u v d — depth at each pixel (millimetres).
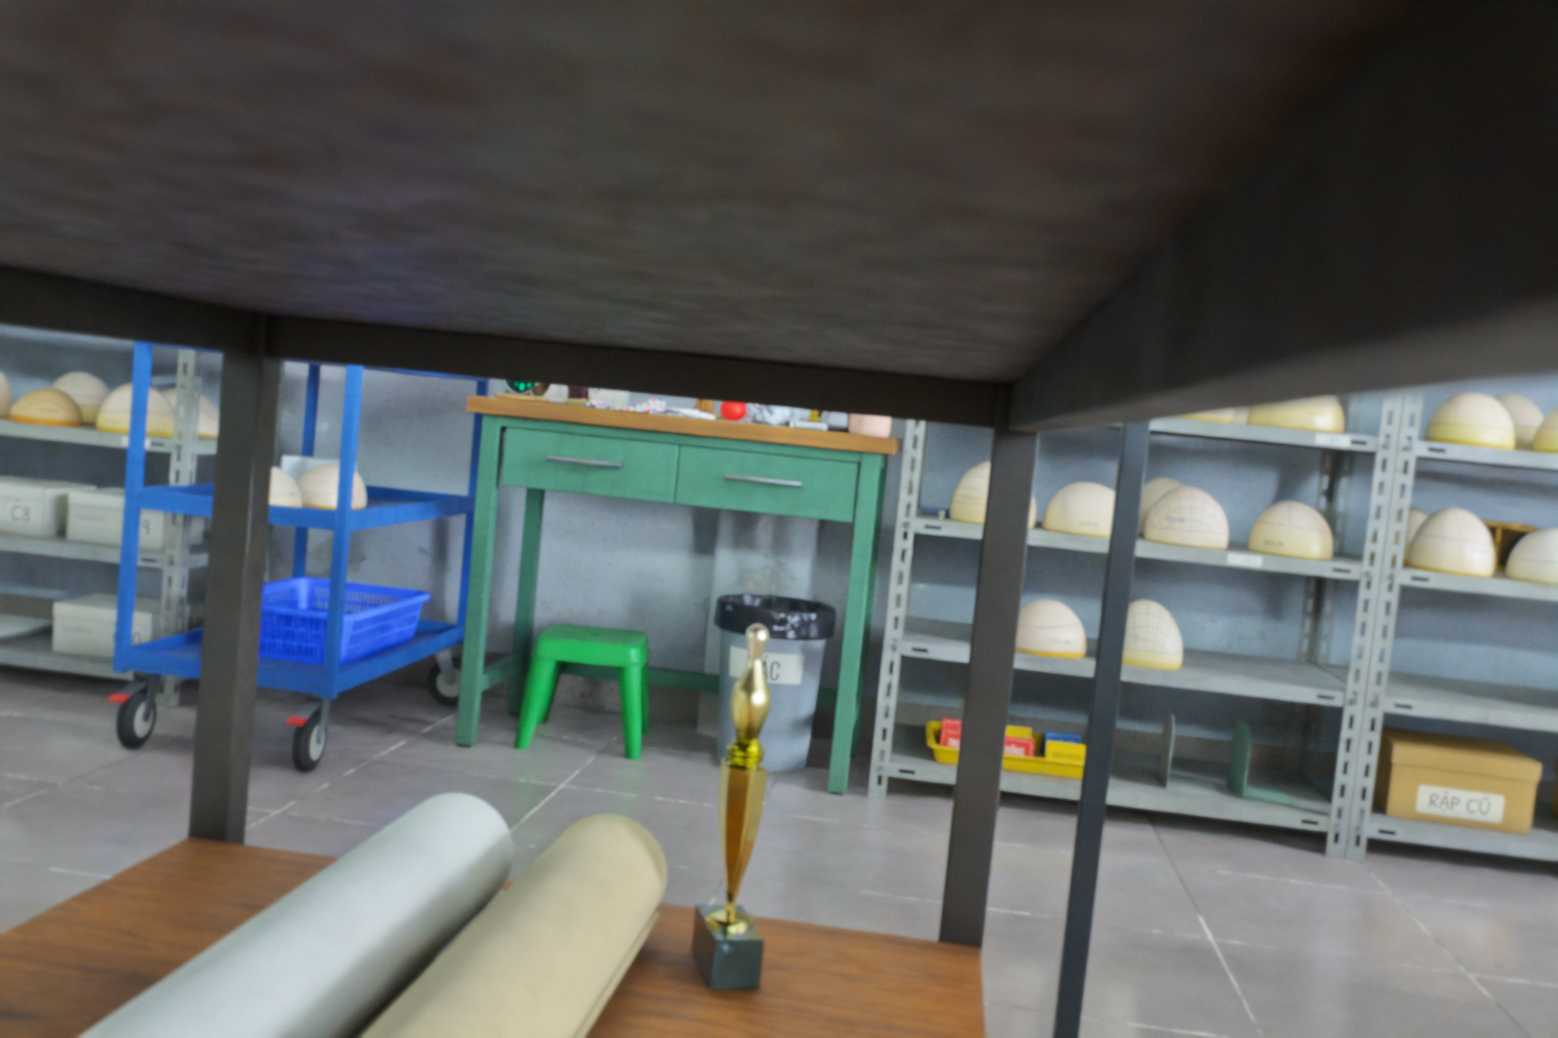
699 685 3554
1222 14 215
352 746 3144
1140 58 243
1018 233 456
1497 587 2966
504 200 499
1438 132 187
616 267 698
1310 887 2796
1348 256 225
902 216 445
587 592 3765
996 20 230
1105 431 3584
